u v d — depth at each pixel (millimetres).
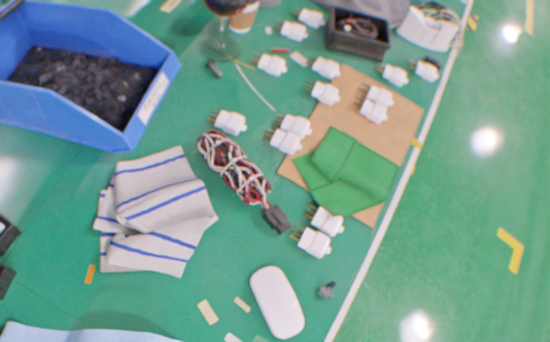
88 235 720
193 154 736
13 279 712
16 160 740
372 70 763
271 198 726
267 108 748
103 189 729
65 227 722
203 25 776
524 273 1533
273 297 684
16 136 746
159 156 735
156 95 697
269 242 717
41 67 743
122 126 728
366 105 727
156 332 700
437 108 1623
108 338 657
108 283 710
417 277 1529
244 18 717
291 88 754
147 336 662
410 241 1546
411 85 759
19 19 676
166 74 698
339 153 727
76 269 713
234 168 686
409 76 763
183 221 711
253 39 770
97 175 733
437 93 758
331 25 709
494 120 1623
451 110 1623
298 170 725
